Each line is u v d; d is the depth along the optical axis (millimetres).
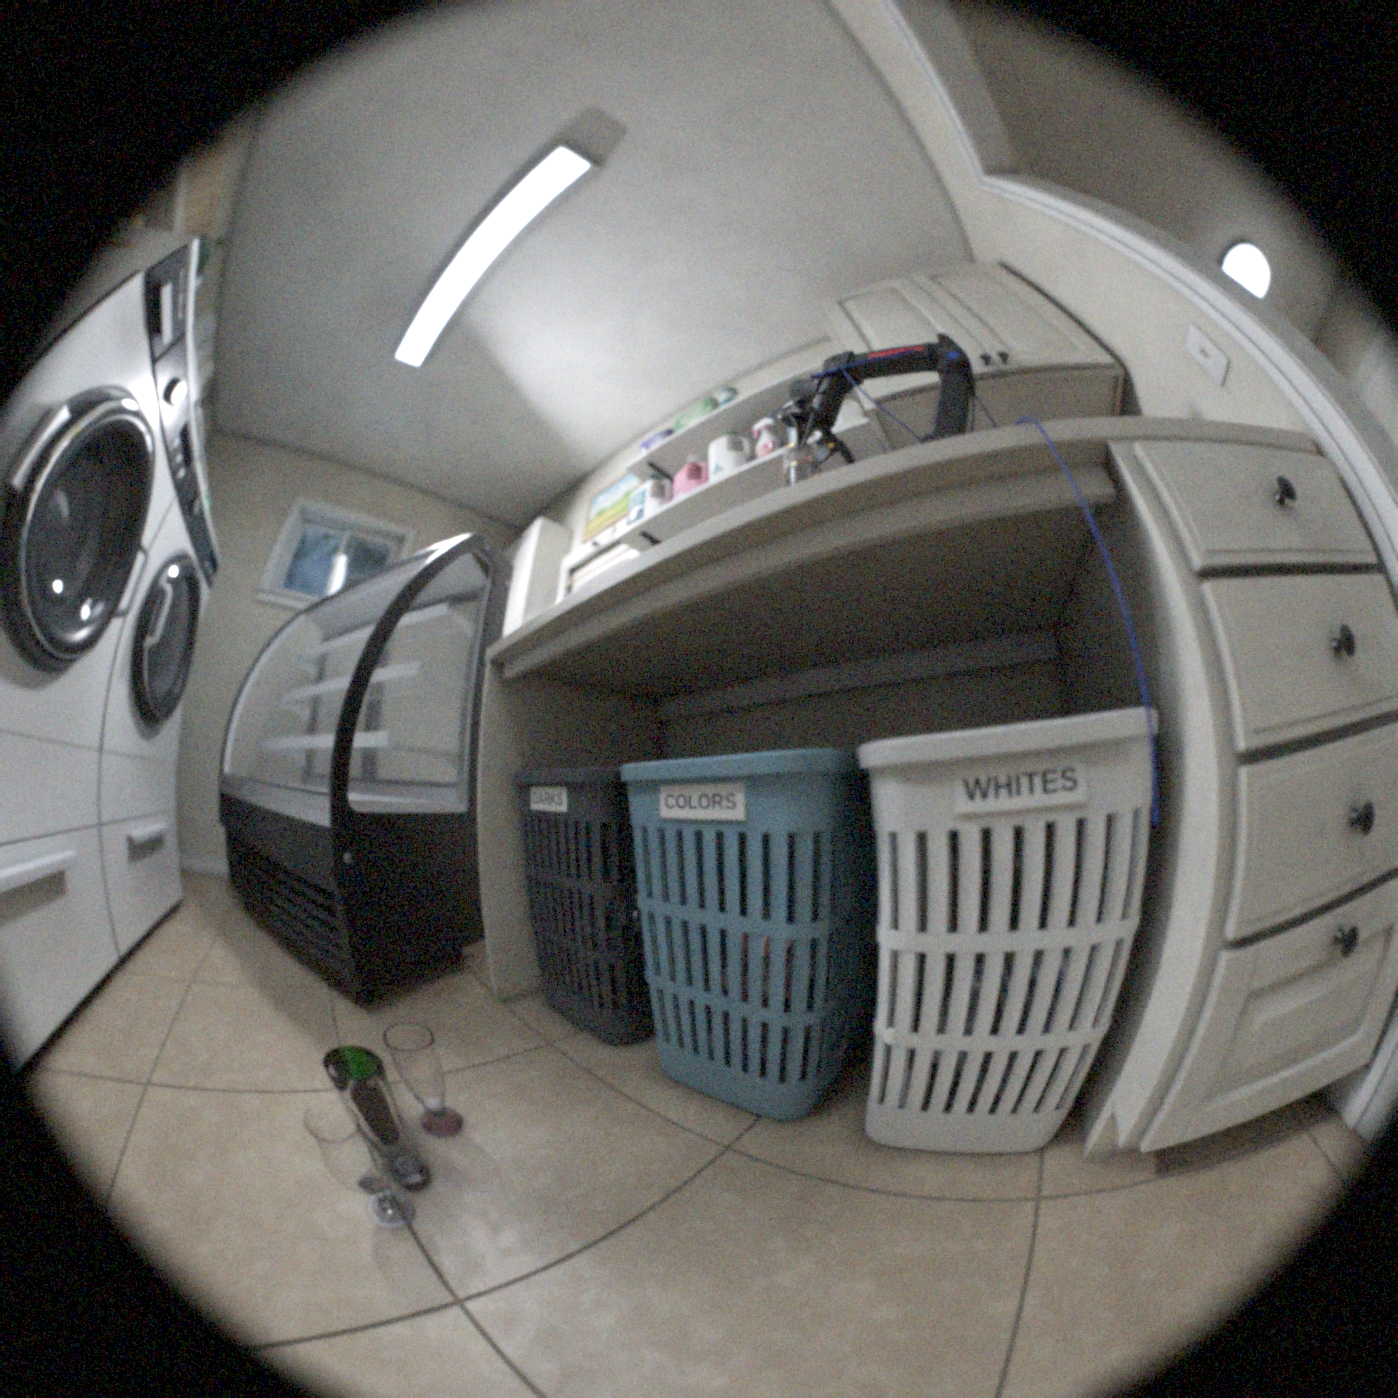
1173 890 202
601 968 675
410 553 1837
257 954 448
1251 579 98
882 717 964
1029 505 306
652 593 620
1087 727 280
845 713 1024
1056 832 298
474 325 876
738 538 501
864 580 602
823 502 421
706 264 803
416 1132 246
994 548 465
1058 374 425
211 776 775
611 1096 481
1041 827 309
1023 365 460
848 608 707
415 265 422
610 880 700
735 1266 133
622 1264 125
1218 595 132
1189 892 168
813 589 640
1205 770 166
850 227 552
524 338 1044
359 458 1361
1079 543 395
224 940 383
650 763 608
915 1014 637
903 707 935
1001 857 331
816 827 476
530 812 838
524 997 813
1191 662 181
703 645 896
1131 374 285
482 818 844
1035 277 329
